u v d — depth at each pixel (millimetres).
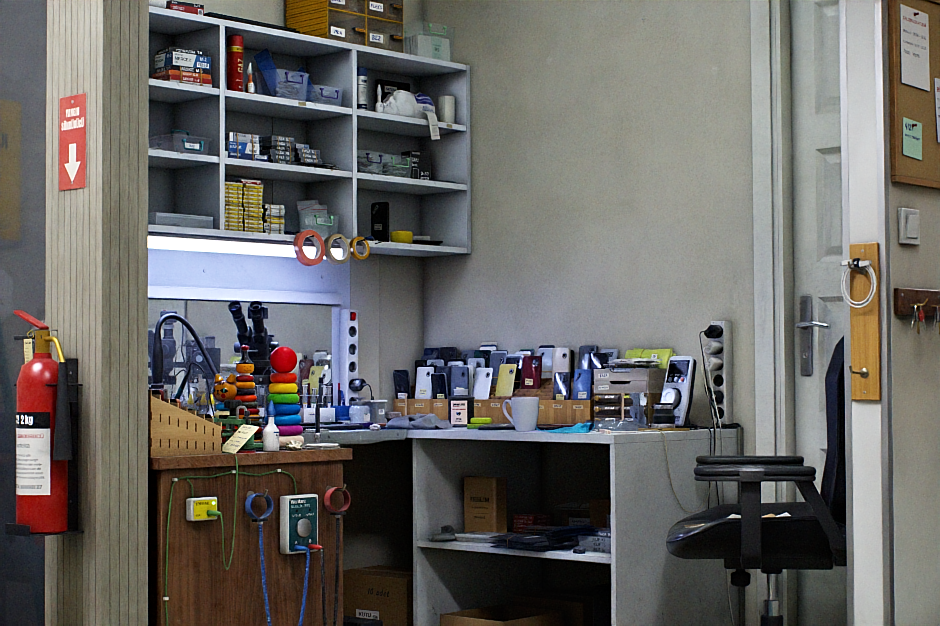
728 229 5335
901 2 3833
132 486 3570
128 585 3556
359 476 5983
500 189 5999
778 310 5197
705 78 5408
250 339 5275
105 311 3534
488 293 6026
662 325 5502
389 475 6090
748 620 5249
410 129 6043
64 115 3633
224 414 4036
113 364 3544
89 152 3571
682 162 5462
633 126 5601
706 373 5379
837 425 4457
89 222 3565
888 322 3758
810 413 5181
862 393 3775
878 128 3775
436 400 5953
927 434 3881
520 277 5925
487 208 6039
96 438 3529
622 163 5629
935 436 3909
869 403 3776
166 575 3611
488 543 5268
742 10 5317
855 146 3815
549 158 5847
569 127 5789
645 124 5567
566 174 5793
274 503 3841
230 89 5359
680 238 5461
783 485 5171
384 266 6103
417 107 5975
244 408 3888
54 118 3664
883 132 3767
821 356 5165
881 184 3766
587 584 5689
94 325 3543
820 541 4455
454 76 6136
